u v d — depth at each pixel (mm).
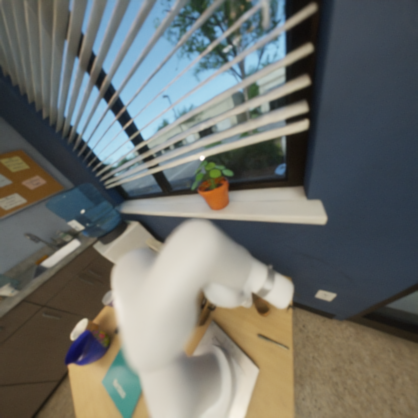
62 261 921
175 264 111
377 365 552
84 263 1048
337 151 221
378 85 154
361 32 135
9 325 708
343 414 491
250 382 281
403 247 277
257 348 332
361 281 416
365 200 252
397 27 123
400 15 118
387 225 263
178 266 110
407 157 184
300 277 574
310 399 550
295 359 666
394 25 123
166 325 95
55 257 1132
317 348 668
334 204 288
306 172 317
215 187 408
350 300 524
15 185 1003
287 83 225
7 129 965
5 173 957
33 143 1012
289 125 249
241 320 398
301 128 237
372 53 141
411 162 186
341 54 151
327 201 291
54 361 865
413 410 443
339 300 563
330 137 213
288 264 544
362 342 623
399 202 227
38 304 818
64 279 935
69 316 951
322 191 281
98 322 565
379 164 206
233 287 195
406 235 258
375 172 215
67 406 812
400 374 511
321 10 167
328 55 157
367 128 185
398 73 141
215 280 149
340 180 250
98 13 262
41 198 1135
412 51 128
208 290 202
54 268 880
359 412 482
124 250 828
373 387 513
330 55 156
